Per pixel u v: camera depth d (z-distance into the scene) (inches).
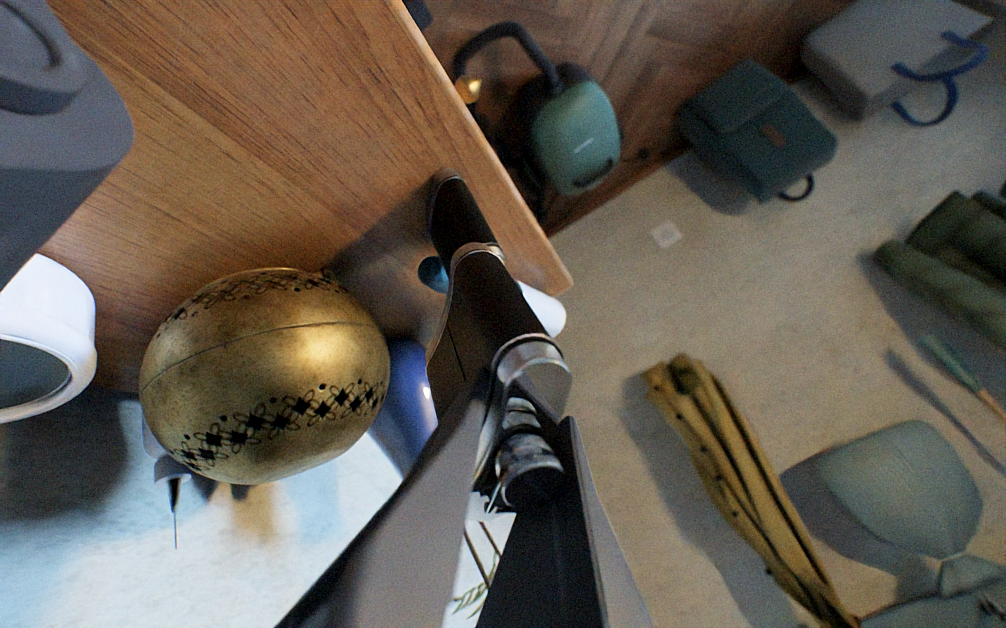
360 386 11.41
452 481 4.11
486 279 6.48
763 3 53.89
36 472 12.71
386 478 27.04
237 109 9.22
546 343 5.25
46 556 11.94
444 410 6.99
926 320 51.74
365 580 3.11
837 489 45.42
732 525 50.49
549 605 4.65
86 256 10.59
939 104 58.11
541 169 54.11
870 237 56.55
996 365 48.18
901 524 42.65
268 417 10.01
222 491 17.33
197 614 14.32
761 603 49.77
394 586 3.19
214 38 8.08
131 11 7.35
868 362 52.67
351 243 13.64
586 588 4.34
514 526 5.80
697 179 67.94
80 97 4.31
